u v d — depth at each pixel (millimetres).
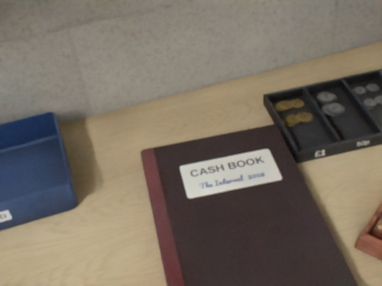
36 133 871
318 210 706
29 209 742
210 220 708
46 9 785
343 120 854
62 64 850
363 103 875
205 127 877
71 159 849
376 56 979
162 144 856
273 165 772
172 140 861
